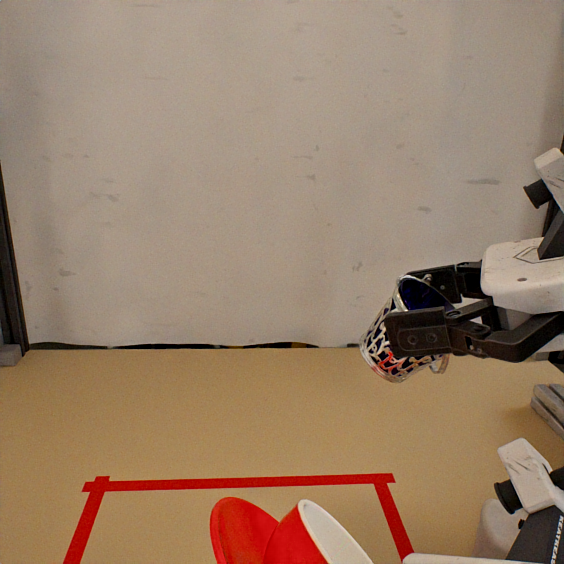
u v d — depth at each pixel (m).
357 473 0.625
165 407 0.745
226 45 0.764
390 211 0.875
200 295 0.907
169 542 0.519
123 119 0.791
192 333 0.933
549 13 0.782
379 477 0.619
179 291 0.901
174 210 0.849
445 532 0.542
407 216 0.873
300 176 0.851
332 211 0.858
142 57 0.763
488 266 0.330
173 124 0.801
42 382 0.797
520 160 0.858
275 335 0.950
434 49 0.782
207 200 0.848
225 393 0.786
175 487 0.592
